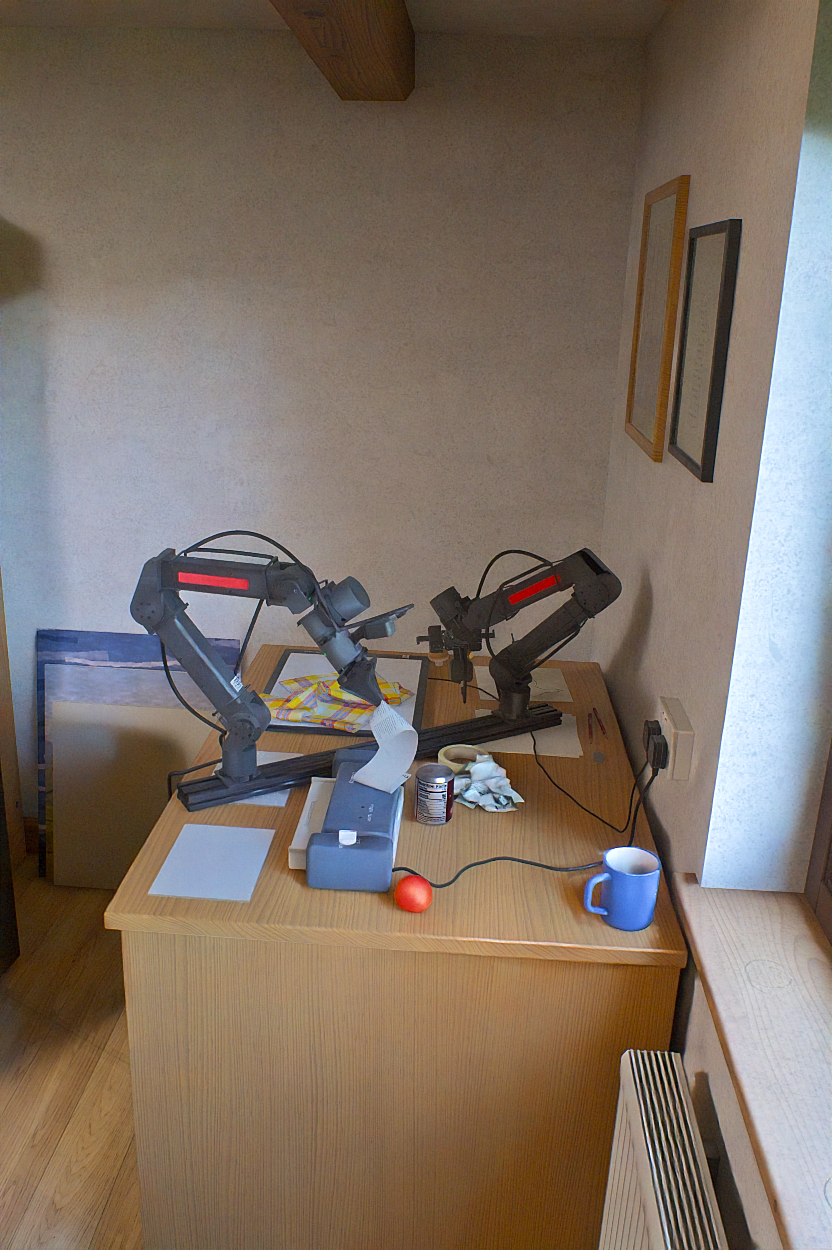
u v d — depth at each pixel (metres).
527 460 2.824
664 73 2.212
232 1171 1.688
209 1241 1.739
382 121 2.587
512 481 2.844
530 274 2.677
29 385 2.846
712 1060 1.408
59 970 2.741
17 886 3.106
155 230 2.701
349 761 1.870
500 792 1.878
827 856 1.446
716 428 1.575
